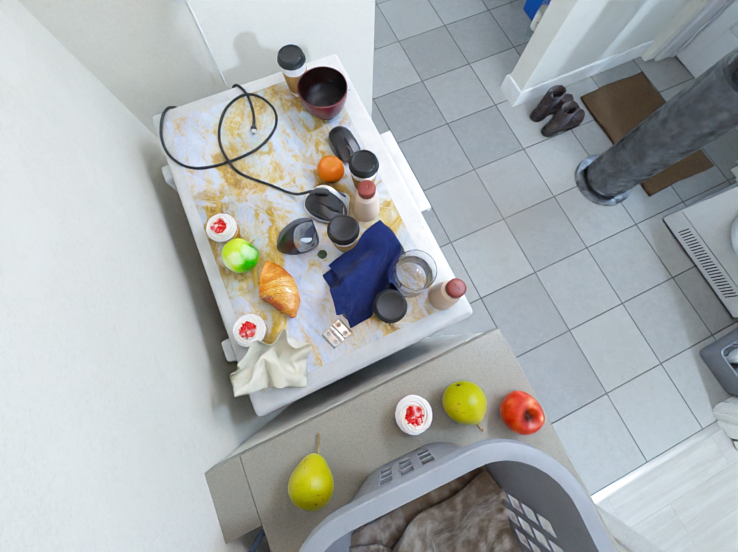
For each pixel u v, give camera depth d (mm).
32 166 468
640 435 1423
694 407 1458
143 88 858
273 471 547
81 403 383
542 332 1521
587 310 1553
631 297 1574
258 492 539
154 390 514
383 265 671
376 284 660
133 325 532
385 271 677
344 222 609
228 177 740
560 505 362
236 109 785
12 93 492
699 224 1517
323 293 681
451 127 1781
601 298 1569
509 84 1772
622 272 1604
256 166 749
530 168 1732
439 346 763
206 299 854
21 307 363
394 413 575
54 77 617
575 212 1677
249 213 720
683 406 1458
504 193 1692
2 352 324
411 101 1815
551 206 1681
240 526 527
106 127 729
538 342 1509
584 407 1445
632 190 1717
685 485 1380
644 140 1339
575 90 1865
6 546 265
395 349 661
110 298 507
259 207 725
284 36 894
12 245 385
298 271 691
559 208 1680
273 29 863
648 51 1891
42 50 617
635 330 1536
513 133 1783
